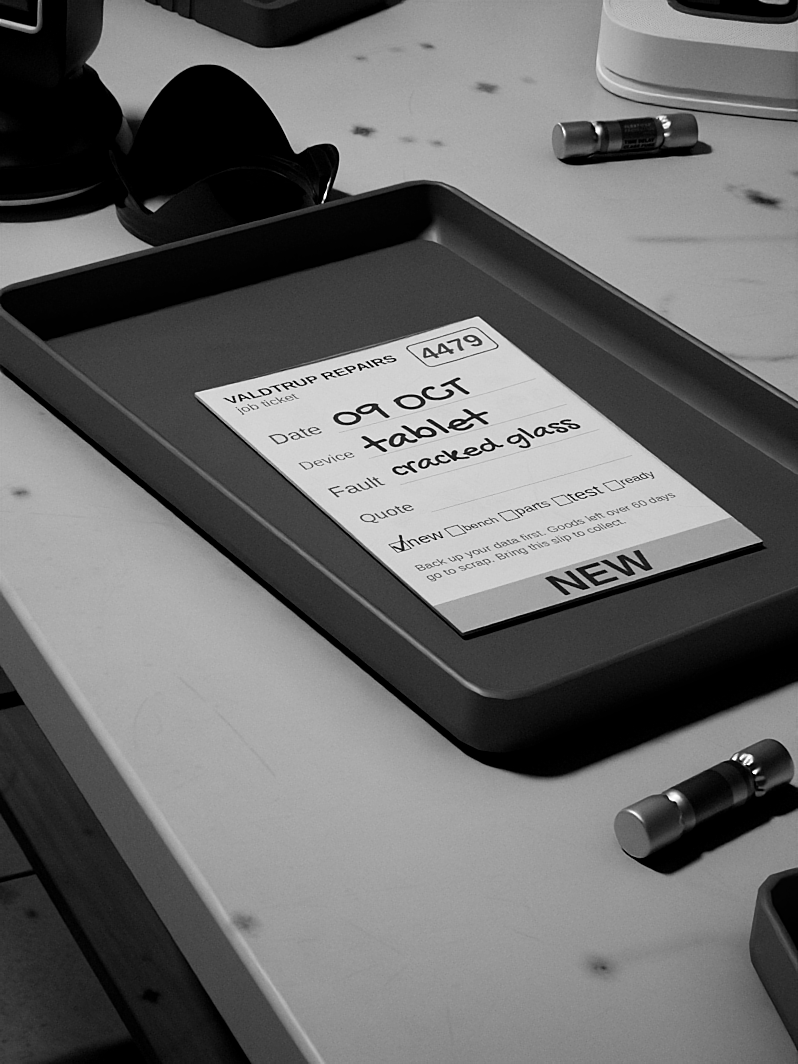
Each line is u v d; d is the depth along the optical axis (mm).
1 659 852
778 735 803
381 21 1200
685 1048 695
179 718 791
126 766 772
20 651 834
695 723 805
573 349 973
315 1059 685
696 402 946
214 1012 1619
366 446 907
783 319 1007
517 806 769
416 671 792
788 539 882
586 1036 696
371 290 998
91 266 958
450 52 1179
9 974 1911
